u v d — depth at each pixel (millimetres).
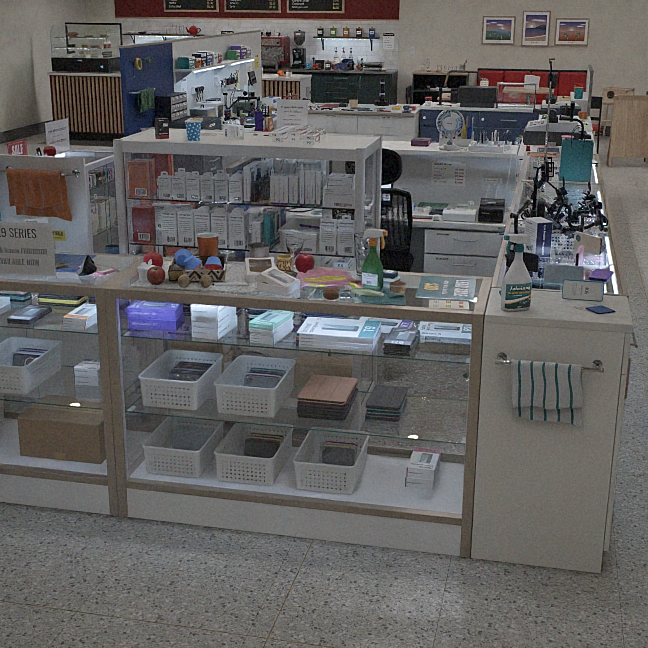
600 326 3435
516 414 3549
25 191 4204
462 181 6337
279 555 3814
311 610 3475
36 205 4198
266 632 3354
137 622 3403
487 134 10483
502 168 6260
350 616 3442
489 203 5929
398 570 3719
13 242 3920
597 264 4650
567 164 6018
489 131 10470
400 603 3518
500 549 3767
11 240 3919
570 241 5112
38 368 4190
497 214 5834
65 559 3779
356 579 3660
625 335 3428
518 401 3506
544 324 3475
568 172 6032
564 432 3576
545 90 14177
